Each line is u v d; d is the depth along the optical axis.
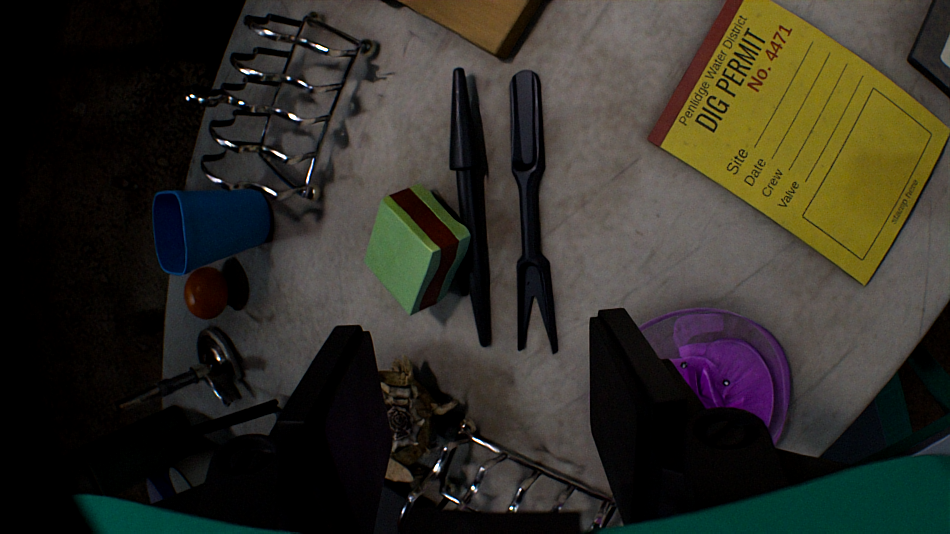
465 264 0.312
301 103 0.353
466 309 0.329
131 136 0.712
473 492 0.282
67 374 0.804
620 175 0.284
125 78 0.639
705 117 0.258
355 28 0.327
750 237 0.266
